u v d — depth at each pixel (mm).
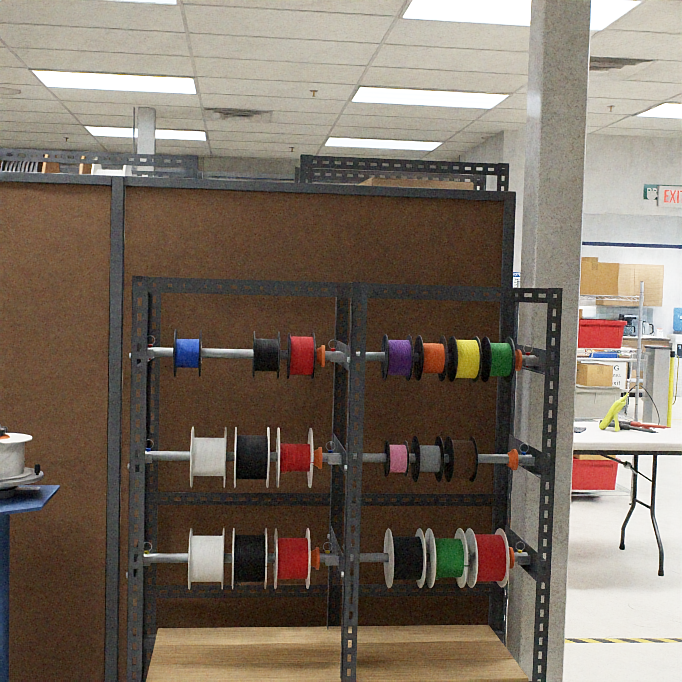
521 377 3003
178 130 9489
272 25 5672
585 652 3960
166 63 6714
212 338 2880
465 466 2602
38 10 5488
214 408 2893
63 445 2851
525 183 3004
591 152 9098
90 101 8185
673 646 4054
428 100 7708
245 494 2833
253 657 2621
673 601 4662
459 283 2952
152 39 6069
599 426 5313
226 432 2615
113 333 2838
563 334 2919
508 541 2890
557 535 2955
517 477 3022
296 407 2920
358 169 2997
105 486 2872
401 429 2960
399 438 2961
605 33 5638
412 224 2926
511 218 2948
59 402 2842
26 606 2868
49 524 2861
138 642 2407
